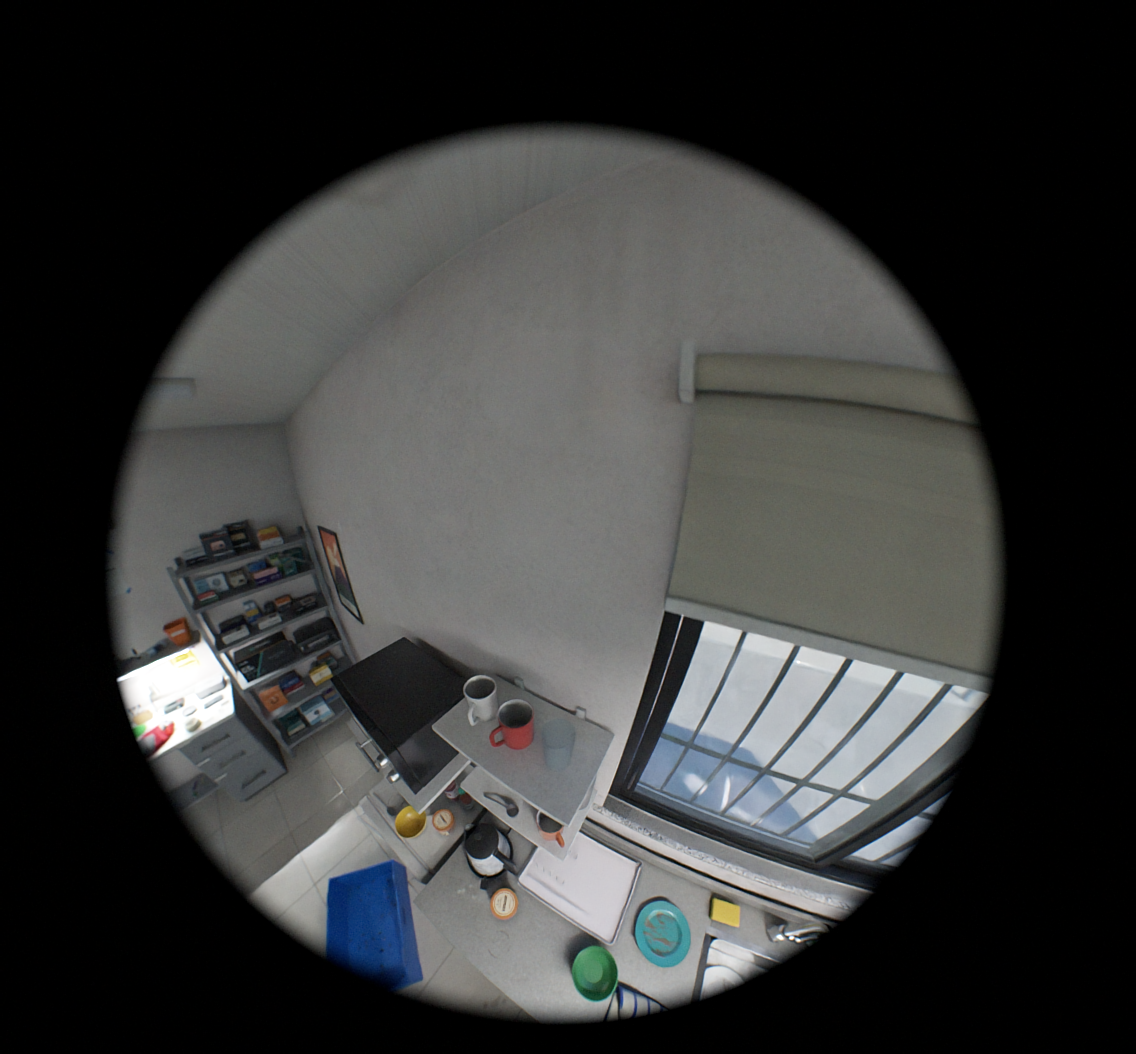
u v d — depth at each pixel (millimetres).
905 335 140
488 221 293
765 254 179
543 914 562
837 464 220
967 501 145
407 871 1072
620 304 287
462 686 768
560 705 657
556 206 256
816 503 245
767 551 294
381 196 210
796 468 246
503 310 372
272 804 1195
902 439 172
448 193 229
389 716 632
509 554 564
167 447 847
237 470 1237
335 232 249
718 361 223
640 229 228
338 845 1106
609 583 459
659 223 215
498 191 236
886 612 225
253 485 1352
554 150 175
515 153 178
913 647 212
